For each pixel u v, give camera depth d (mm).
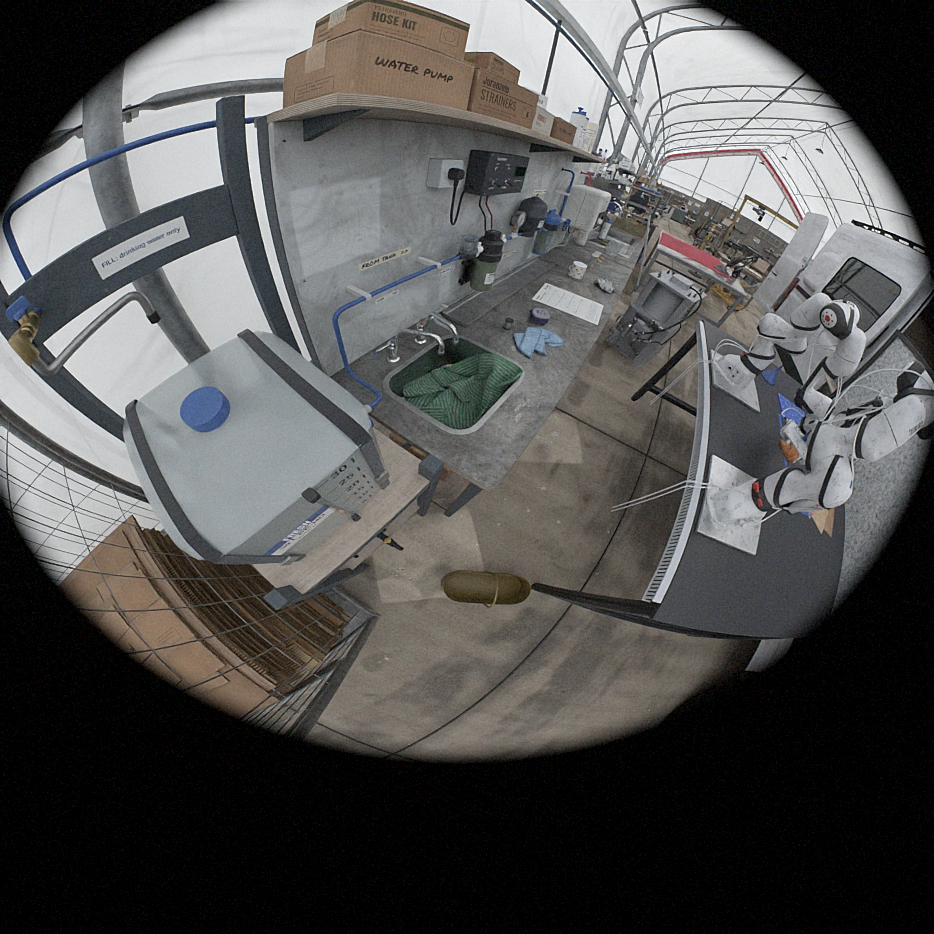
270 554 269
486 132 593
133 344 520
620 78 1645
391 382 801
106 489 487
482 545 1155
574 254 1700
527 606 904
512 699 440
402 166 502
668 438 1720
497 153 606
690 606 318
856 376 677
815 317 497
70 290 150
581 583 992
